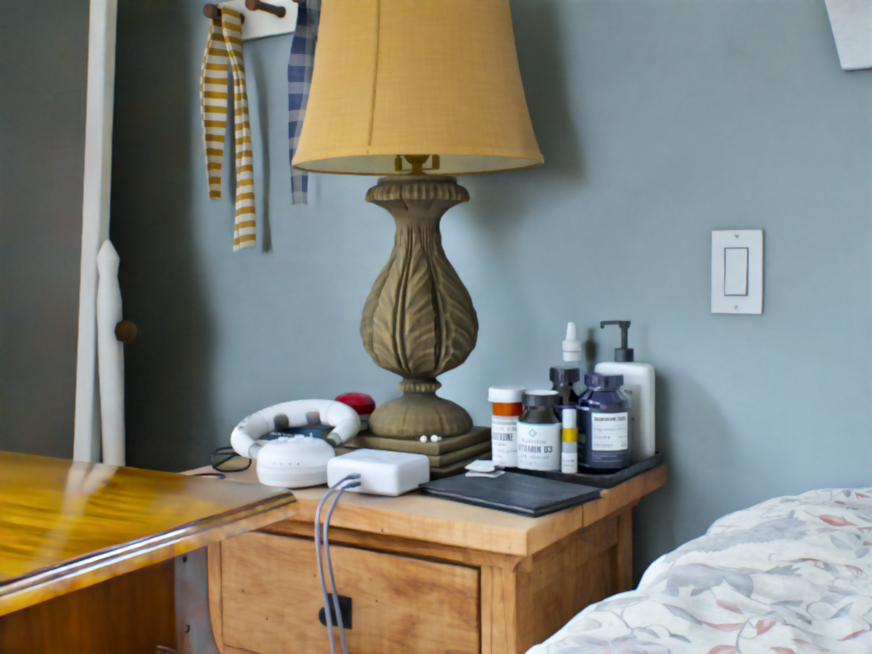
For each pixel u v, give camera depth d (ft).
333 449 4.503
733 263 4.702
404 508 4.004
